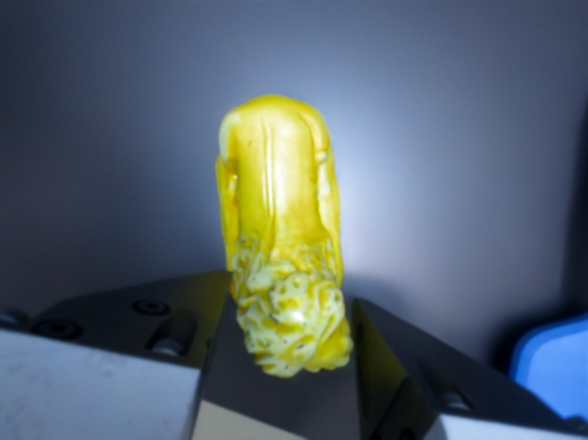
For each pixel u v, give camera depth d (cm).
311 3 17.5
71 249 17.9
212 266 18.1
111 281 18.0
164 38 17.5
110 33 17.4
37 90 17.5
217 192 17.9
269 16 17.5
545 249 18.2
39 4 17.3
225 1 17.4
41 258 17.9
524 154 18.0
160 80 17.6
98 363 6.0
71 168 17.7
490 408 7.5
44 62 17.4
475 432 6.5
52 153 17.7
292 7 17.5
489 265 18.2
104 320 7.5
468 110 17.8
